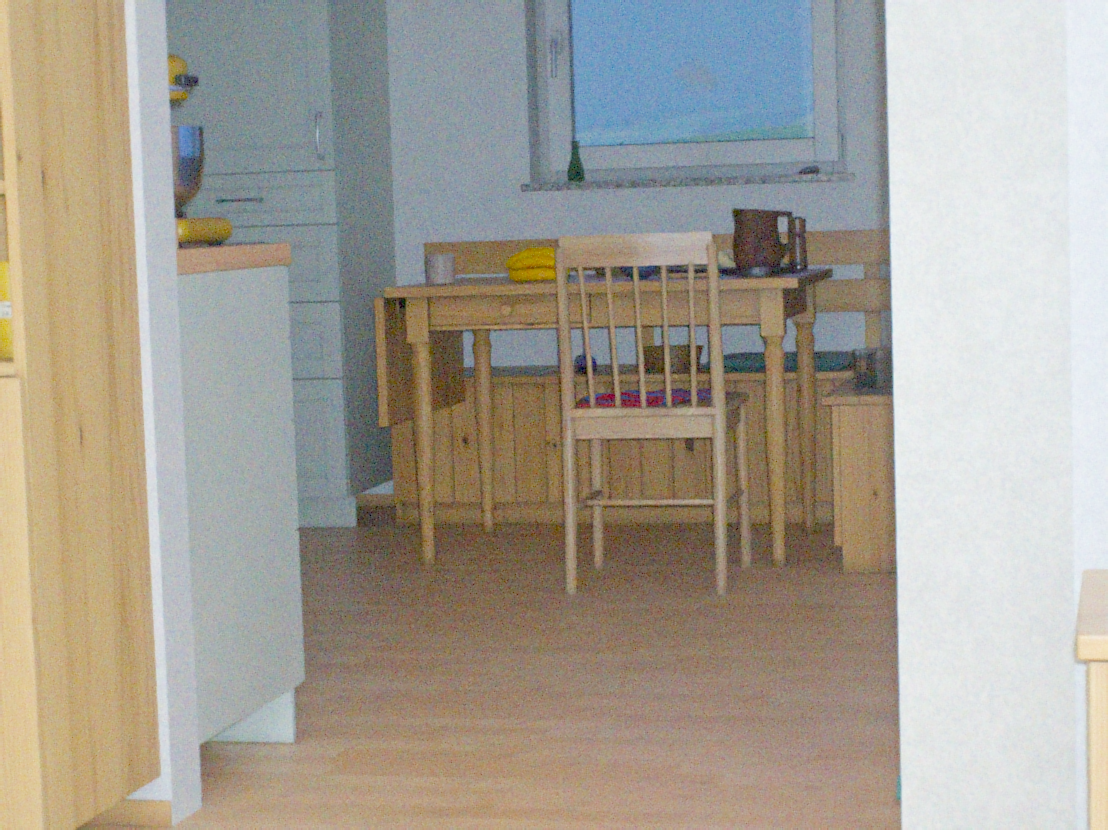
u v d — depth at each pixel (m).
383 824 3.709
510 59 7.505
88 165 3.493
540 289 6.216
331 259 7.092
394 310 6.413
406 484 7.235
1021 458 2.713
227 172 7.141
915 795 2.777
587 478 7.103
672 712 4.459
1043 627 2.725
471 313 6.325
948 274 2.712
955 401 2.724
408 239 7.636
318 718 4.507
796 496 6.964
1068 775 2.734
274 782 4.007
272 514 4.200
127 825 3.747
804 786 3.862
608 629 5.355
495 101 7.529
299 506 7.257
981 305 2.707
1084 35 2.653
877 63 7.245
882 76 7.245
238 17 7.096
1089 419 2.691
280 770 4.093
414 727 4.401
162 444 3.715
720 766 4.019
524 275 6.434
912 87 2.702
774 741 4.192
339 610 5.730
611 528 7.030
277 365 4.233
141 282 3.666
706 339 7.445
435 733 4.345
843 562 6.042
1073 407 2.694
